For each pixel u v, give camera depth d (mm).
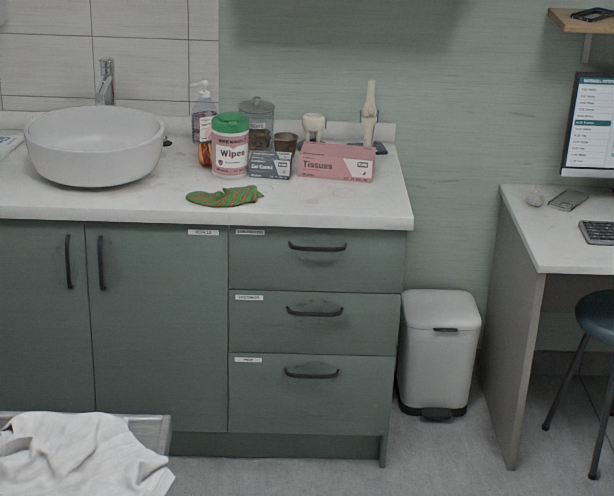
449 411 3418
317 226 2779
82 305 2897
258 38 3162
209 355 2980
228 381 3057
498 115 3289
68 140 3060
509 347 3224
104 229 2793
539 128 3311
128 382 3016
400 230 2811
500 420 3322
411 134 3312
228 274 2884
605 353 3694
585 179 3394
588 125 3123
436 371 3377
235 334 2950
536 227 3085
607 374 3735
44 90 3215
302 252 2836
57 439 1855
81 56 3169
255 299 2899
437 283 3559
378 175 3037
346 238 2819
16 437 1839
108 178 2790
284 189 2911
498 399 3360
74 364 2985
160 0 3097
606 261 2895
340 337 2961
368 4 3121
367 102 3142
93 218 2755
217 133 2907
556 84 3246
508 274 3266
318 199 2857
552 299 3510
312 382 3028
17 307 2896
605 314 3114
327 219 2770
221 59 3189
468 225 3462
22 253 2820
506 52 3197
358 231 2810
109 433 1880
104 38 3145
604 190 3373
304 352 2981
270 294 2893
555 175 3386
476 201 3423
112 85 3097
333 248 2790
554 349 3690
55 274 2851
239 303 2904
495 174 3380
